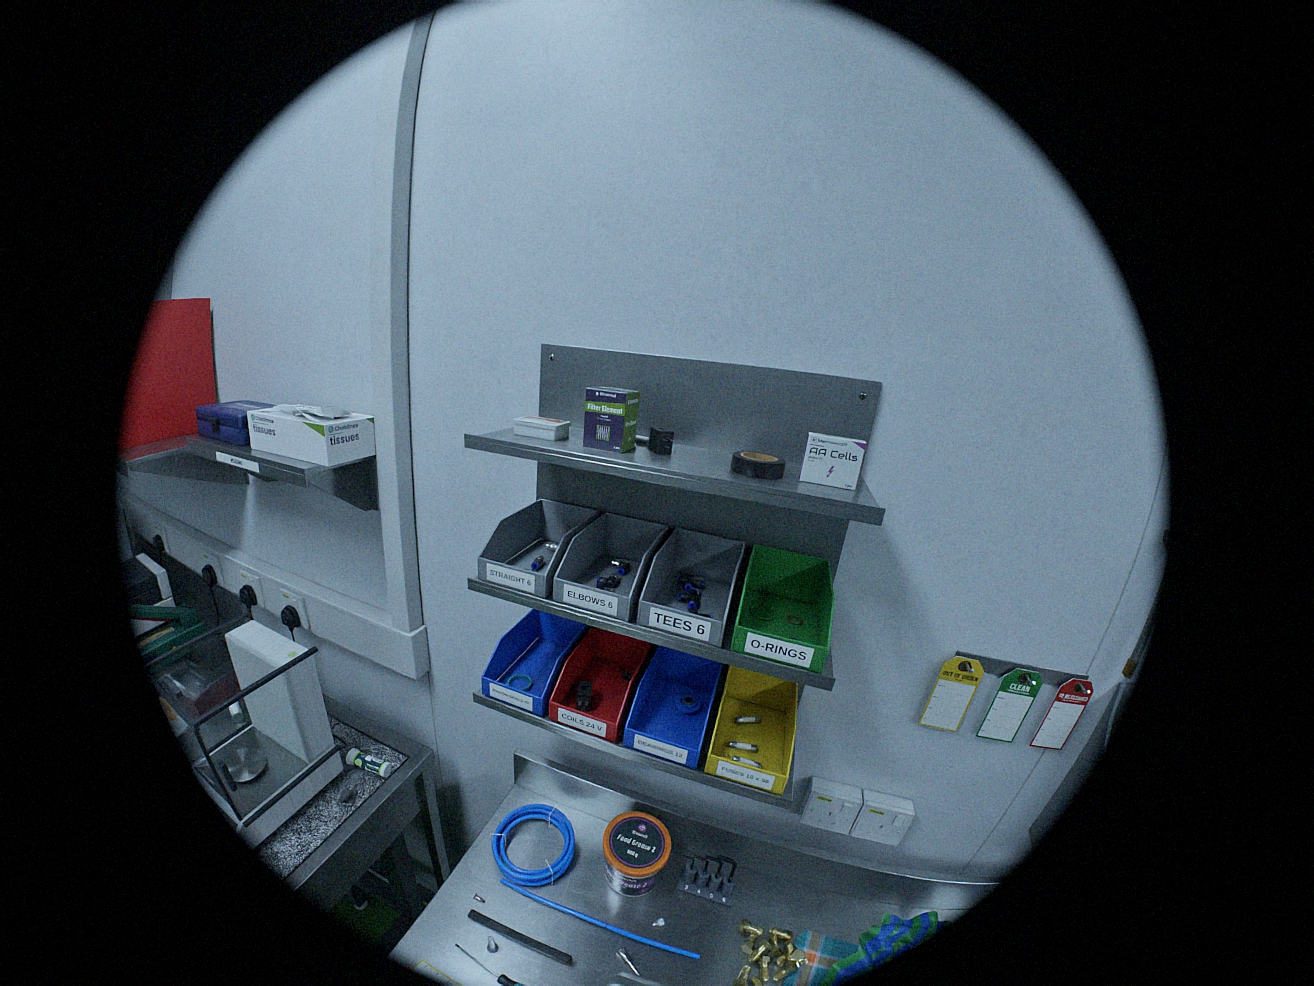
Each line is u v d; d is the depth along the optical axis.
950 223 0.487
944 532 0.581
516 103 0.602
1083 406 0.488
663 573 0.645
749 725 0.675
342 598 0.987
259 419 0.742
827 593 0.563
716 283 0.591
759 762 0.609
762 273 0.570
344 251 0.763
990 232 0.475
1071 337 0.473
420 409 0.796
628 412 0.557
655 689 0.733
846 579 0.639
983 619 0.591
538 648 0.802
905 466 0.576
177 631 1.002
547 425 0.587
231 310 0.905
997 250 0.478
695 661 0.734
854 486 0.502
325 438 0.700
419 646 0.927
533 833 0.779
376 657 0.957
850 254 0.532
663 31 0.518
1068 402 0.493
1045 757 0.605
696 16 0.500
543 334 0.686
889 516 0.599
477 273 0.693
